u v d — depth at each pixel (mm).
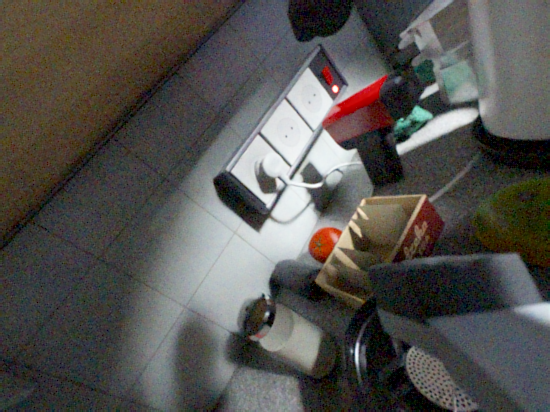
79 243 269
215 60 347
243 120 369
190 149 330
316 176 442
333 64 393
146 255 303
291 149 351
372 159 328
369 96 254
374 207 267
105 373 281
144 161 302
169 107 316
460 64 308
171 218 317
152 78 285
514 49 173
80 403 270
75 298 267
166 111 314
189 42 307
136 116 297
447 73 326
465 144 294
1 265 239
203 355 338
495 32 177
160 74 298
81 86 179
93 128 243
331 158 460
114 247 286
